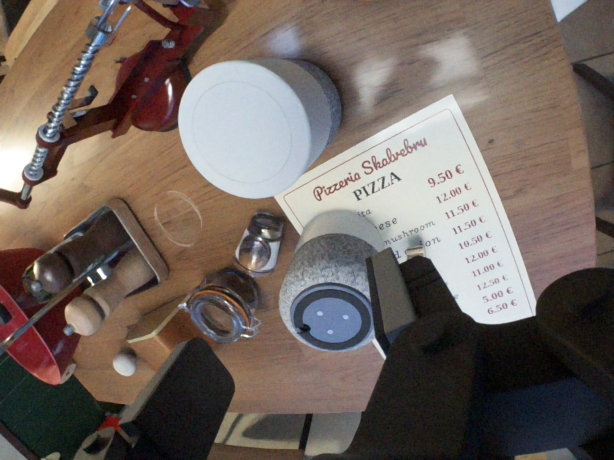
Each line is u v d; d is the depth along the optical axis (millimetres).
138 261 457
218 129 220
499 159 293
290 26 289
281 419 1112
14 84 410
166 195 421
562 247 310
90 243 399
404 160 320
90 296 385
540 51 237
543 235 311
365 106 307
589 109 798
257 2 285
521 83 255
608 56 706
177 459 66
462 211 326
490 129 283
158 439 65
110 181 439
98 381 792
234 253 392
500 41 245
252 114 207
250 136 217
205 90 205
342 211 360
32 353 576
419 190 329
